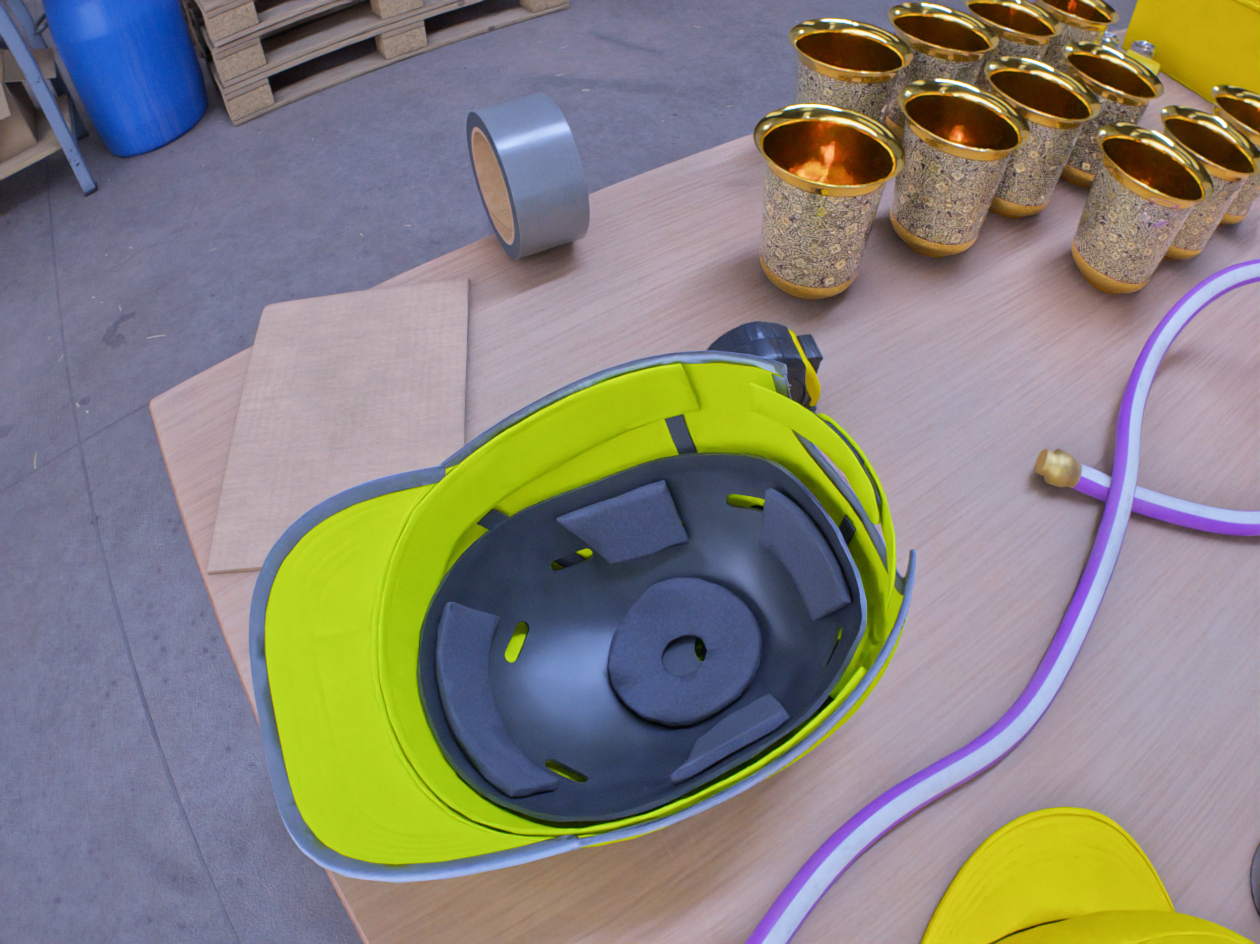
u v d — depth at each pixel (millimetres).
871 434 477
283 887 1075
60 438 1552
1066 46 569
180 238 1922
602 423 359
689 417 368
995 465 465
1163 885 325
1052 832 330
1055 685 372
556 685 376
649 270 556
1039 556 430
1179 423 484
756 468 366
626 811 290
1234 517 424
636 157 2050
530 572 384
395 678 321
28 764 1149
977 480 459
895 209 554
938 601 416
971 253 572
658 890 338
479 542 364
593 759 350
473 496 356
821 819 355
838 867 329
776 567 376
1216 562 425
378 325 525
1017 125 492
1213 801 346
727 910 332
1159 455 469
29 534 1413
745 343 432
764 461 360
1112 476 432
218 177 2074
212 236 1917
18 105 1863
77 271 1876
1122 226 495
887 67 567
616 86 2265
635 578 395
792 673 349
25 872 1046
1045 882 315
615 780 338
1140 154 510
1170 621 405
